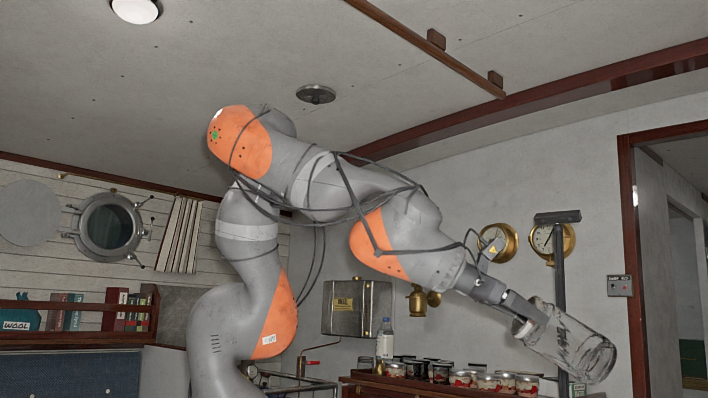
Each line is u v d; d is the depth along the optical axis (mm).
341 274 3212
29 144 2390
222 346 1139
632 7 1535
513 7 1550
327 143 2592
